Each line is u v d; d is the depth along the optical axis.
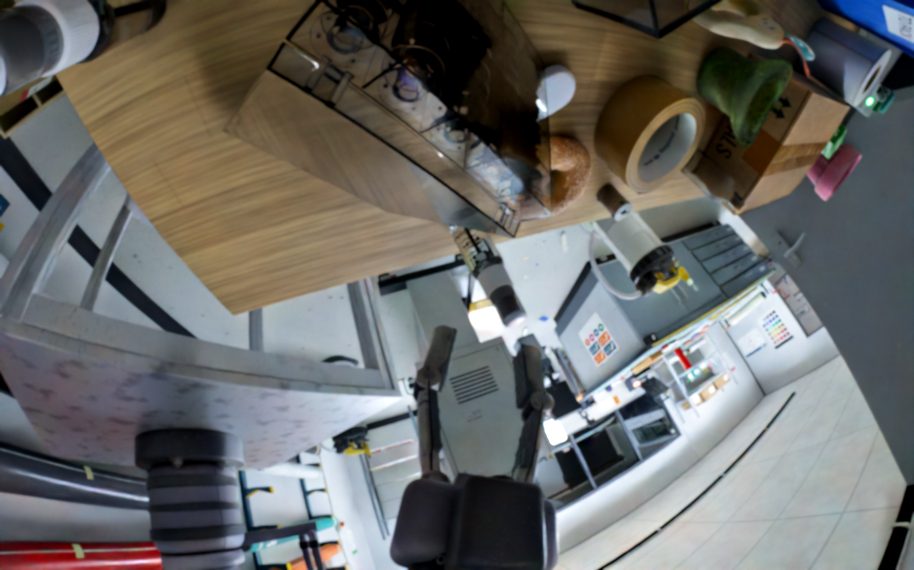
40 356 0.152
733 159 0.279
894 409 0.361
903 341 0.350
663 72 0.210
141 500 0.631
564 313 2.956
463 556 0.058
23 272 0.148
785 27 0.168
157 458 0.323
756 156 0.246
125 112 0.111
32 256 0.161
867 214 0.436
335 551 1.986
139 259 1.025
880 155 0.348
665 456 3.861
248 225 0.212
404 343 2.516
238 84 0.135
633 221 1.492
